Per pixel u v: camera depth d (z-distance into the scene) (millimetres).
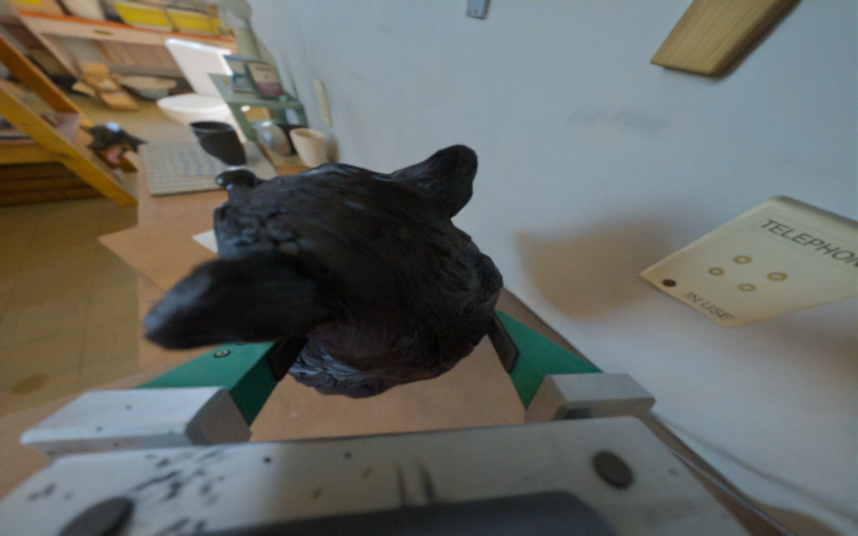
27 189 1311
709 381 210
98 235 1283
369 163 588
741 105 134
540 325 332
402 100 373
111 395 53
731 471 230
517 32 205
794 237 125
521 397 85
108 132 1136
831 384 155
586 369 78
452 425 232
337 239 53
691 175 162
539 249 293
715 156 150
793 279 132
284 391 231
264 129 689
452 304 78
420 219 66
